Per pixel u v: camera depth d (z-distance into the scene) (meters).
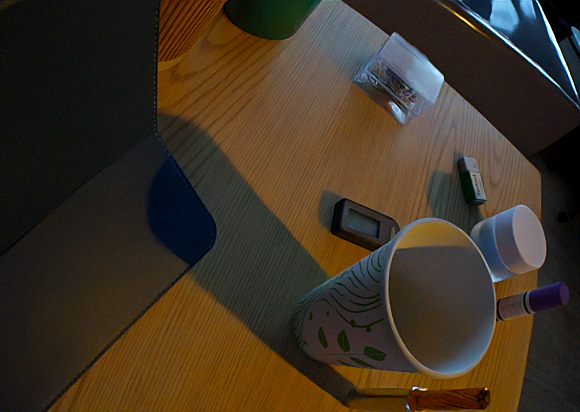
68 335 0.187
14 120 0.133
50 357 0.178
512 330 0.369
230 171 0.287
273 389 0.246
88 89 0.161
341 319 0.209
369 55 0.407
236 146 0.296
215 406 0.226
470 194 0.392
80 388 0.193
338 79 0.371
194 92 0.295
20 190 0.158
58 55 0.134
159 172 0.230
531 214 0.354
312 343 0.245
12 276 0.170
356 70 0.387
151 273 0.223
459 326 0.218
